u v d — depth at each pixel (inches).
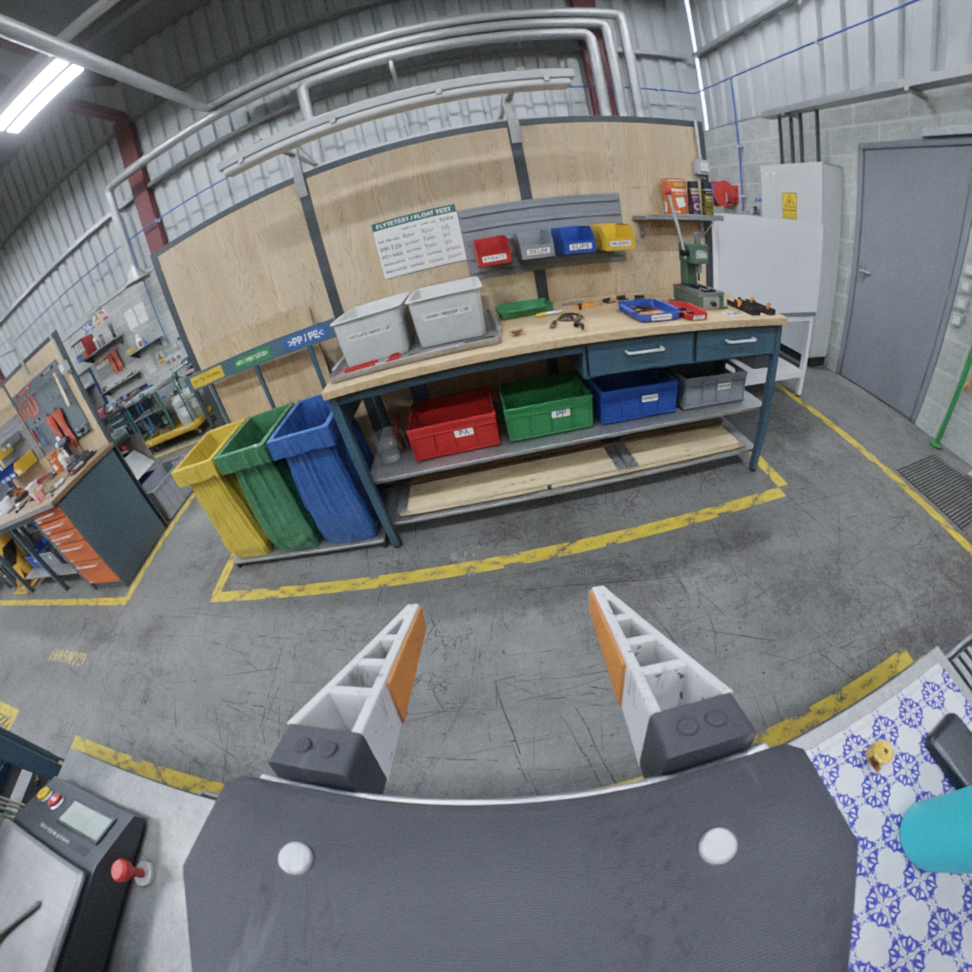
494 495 73.69
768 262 68.10
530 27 84.76
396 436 75.01
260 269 63.06
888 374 76.14
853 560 47.34
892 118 39.20
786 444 76.66
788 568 51.42
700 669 2.81
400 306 57.74
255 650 58.48
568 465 75.41
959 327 46.50
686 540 62.70
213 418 179.95
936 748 6.28
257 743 43.15
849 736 8.95
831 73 48.48
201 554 84.73
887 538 47.41
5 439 69.85
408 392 83.51
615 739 39.08
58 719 41.16
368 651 3.90
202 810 10.68
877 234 62.56
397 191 58.29
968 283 39.50
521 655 52.41
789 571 50.91
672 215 57.77
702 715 2.28
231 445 65.47
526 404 77.46
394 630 4.46
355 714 3.20
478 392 75.14
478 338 56.86
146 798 10.55
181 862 8.25
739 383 64.99
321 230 60.73
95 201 103.67
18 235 94.76
